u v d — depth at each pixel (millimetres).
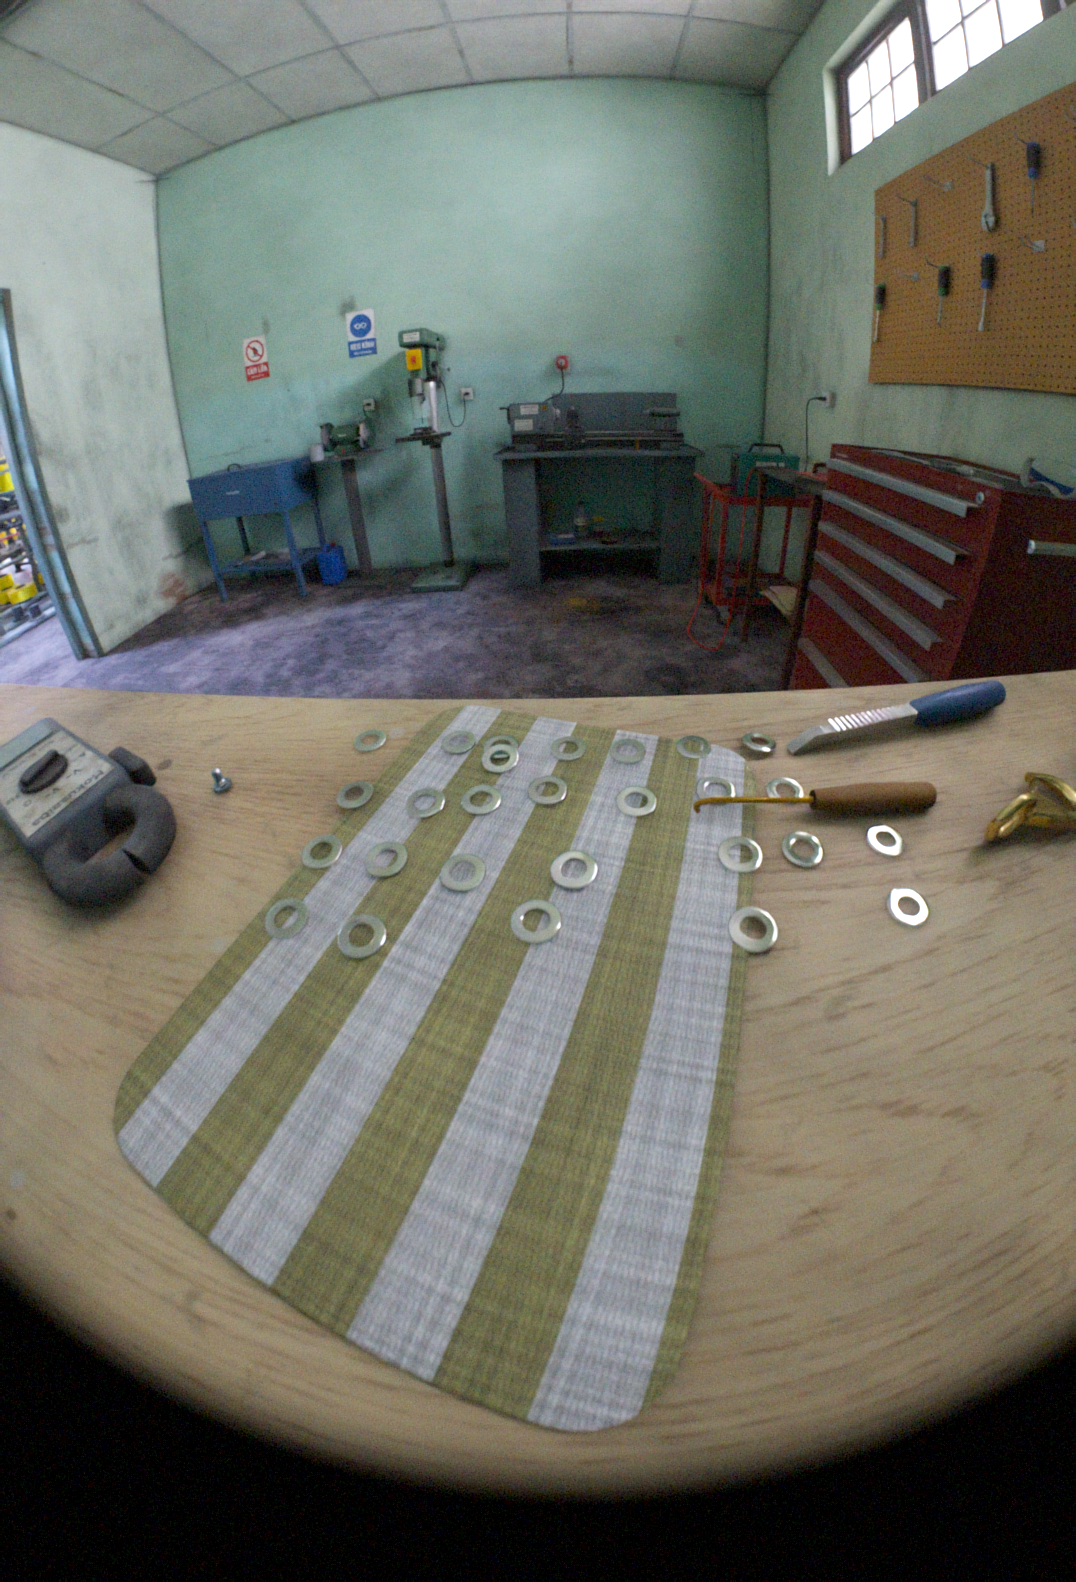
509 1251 68
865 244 1449
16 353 1367
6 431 1486
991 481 822
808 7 1093
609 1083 112
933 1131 83
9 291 1211
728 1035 123
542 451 2693
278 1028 119
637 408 2785
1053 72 426
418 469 2992
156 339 2364
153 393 2445
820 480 1556
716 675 1948
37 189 1123
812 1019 126
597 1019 132
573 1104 106
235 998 125
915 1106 91
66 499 1881
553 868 187
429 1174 85
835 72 1276
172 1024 110
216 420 2761
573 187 2197
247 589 3069
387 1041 121
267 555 3057
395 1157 88
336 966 144
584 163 2124
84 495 2008
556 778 236
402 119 1936
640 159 2107
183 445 2821
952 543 798
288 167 2012
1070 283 654
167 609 2775
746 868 182
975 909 150
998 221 792
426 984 141
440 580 2892
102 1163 61
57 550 1844
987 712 267
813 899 169
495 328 2597
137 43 791
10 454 1542
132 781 205
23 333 1380
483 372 2720
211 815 208
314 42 1235
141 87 1066
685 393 2779
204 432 2792
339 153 2008
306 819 212
